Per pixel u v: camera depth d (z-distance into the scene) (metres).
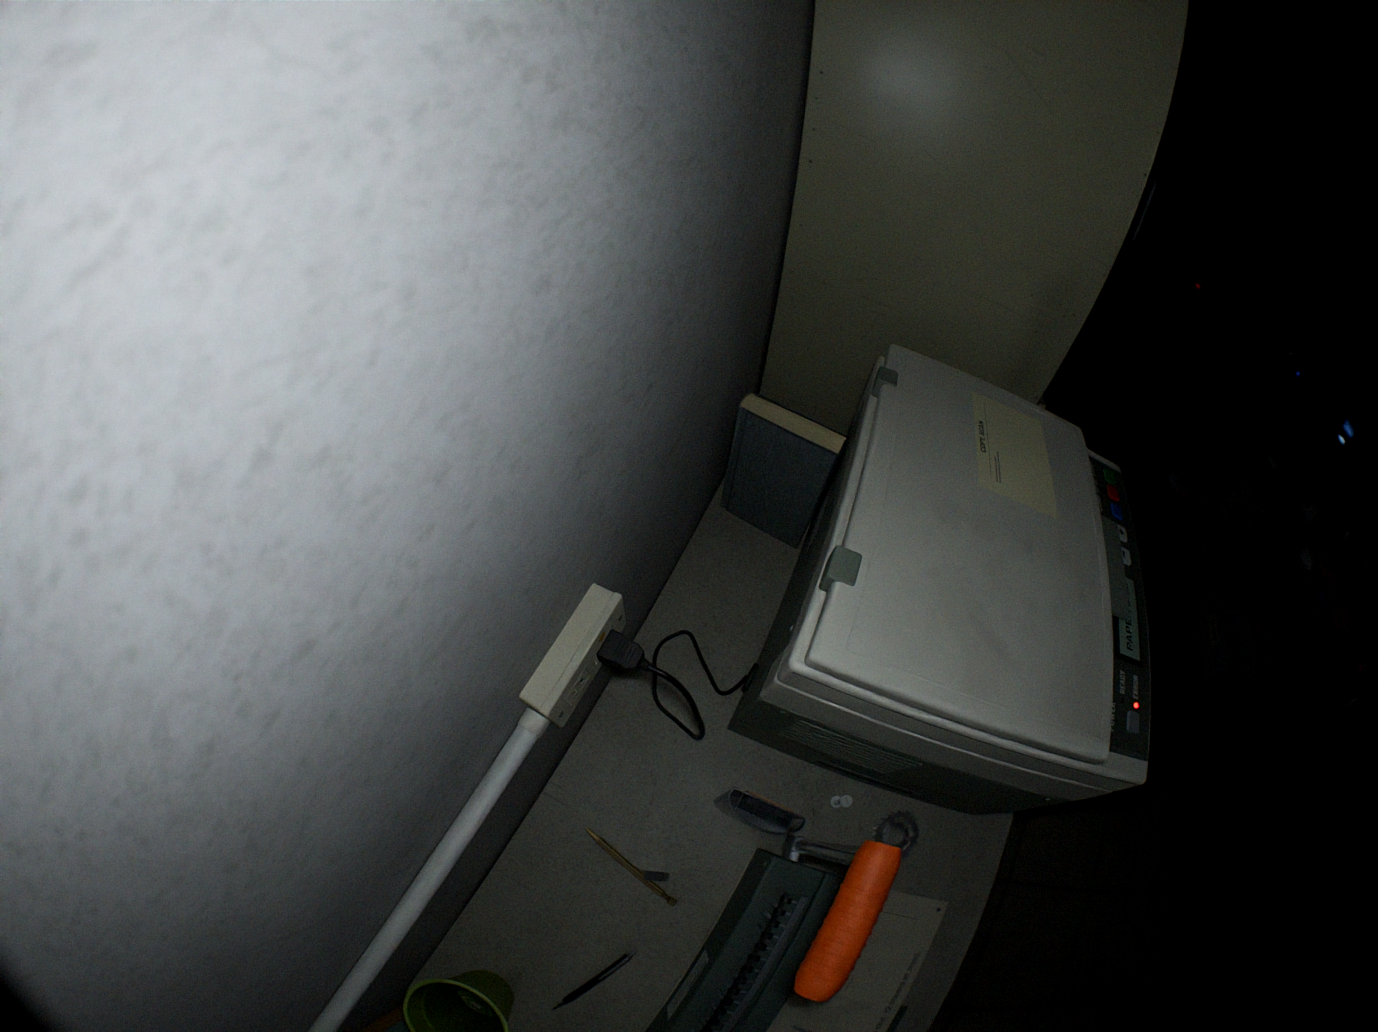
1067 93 0.245
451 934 0.354
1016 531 0.328
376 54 0.077
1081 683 0.235
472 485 0.198
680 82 0.209
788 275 0.619
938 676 0.260
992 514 0.341
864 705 0.290
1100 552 0.305
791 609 0.449
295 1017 0.115
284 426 0.105
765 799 0.397
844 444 0.564
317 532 0.127
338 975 0.169
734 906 0.358
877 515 0.346
